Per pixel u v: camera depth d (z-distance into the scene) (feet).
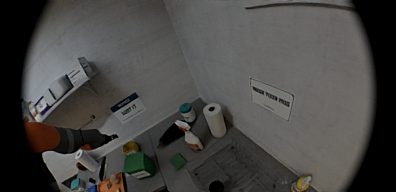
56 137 0.841
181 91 3.841
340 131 0.625
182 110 3.124
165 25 2.892
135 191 1.967
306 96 0.922
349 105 0.504
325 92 0.710
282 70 1.068
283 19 0.774
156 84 3.365
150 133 3.483
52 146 0.727
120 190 1.981
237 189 1.629
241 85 1.853
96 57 2.296
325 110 0.757
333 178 0.709
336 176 0.665
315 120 0.898
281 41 0.915
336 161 0.681
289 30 0.785
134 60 2.837
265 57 1.186
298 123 1.136
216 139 2.671
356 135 0.448
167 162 2.500
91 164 2.522
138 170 2.019
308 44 0.694
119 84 2.834
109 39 2.325
